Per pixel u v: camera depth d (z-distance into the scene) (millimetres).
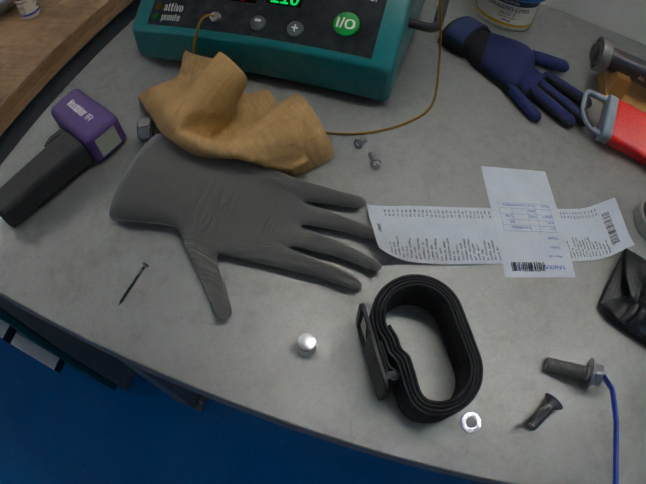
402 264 384
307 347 327
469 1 630
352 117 475
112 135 427
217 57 387
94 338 342
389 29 427
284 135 397
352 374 334
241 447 1112
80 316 352
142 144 453
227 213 384
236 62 488
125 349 339
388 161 443
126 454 1082
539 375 332
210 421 1145
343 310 361
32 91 554
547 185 433
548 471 290
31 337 736
